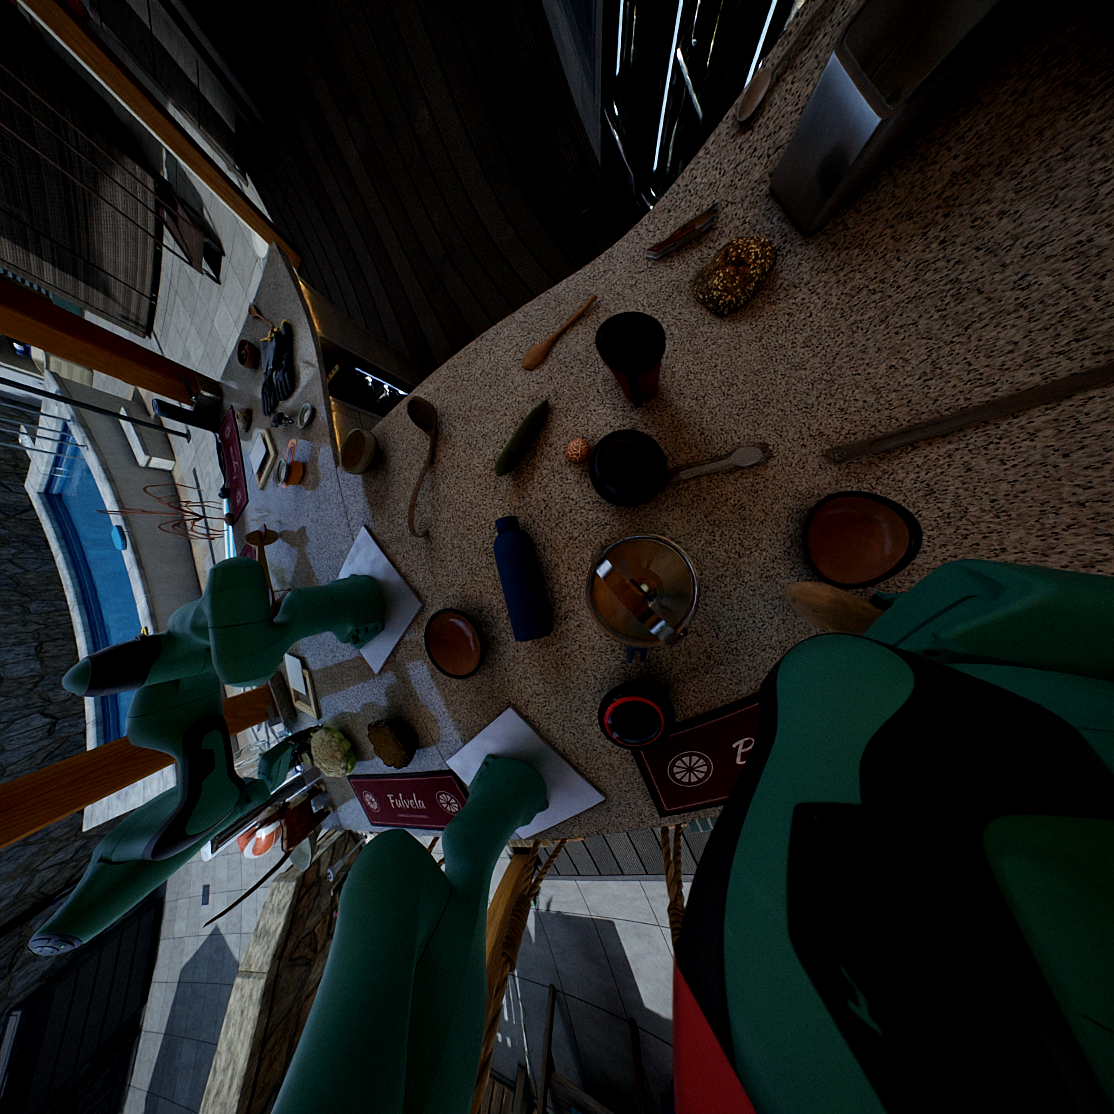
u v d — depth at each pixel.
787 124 0.409
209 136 2.562
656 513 0.515
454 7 1.668
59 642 5.061
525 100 1.515
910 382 0.359
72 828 4.650
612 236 1.340
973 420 0.341
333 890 1.895
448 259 1.781
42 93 3.025
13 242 3.494
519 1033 1.804
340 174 2.186
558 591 0.586
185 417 1.221
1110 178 0.330
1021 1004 0.078
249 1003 1.812
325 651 0.896
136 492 3.990
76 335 1.058
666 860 0.575
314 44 2.150
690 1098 0.084
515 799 0.526
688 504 0.494
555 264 1.478
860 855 0.093
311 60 2.180
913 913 0.085
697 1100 0.083
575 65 1.329
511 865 1.647
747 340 0.429
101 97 3.366
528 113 1.509
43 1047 4.141
